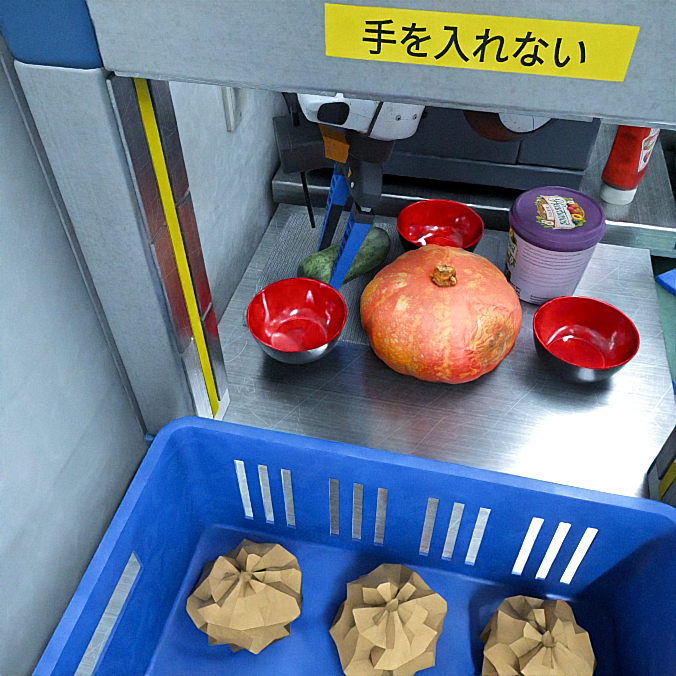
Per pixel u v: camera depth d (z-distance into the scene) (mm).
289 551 592
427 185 987
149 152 445
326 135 684
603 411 707
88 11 355
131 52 365
